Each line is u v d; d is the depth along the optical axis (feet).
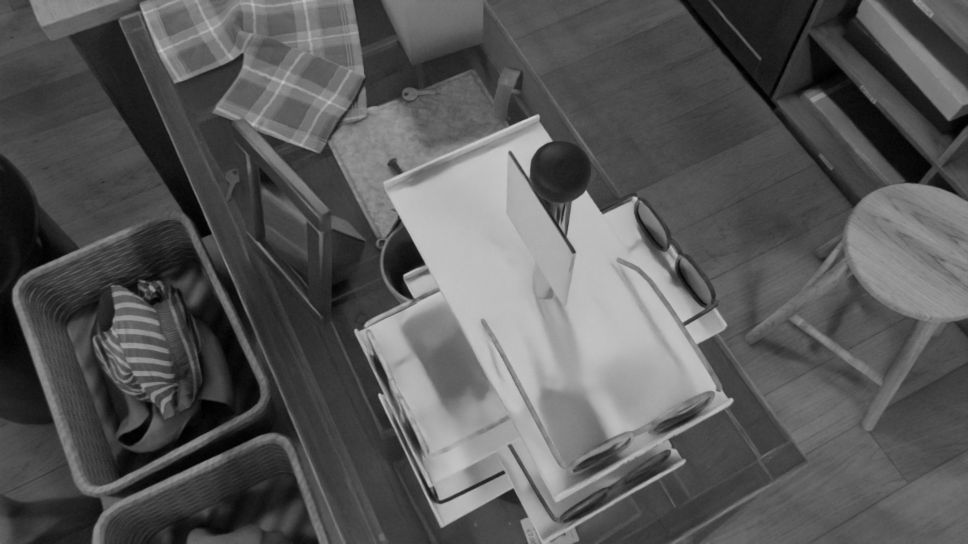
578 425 2.132
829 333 6.756
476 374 2.510
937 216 5.562
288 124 3.858
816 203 7.315
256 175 3.144
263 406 4.463
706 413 2.121
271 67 3.977
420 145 3.805
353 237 3.482
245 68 4.000
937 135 6.222
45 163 7.470
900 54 6.197
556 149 1.780
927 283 5.337
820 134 7.312
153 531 4.582
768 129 7.683
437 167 2.492
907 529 6.070
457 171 2.486
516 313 2.274
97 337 4.813
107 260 5.024
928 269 5.385
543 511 2.621
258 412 4.455
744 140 7.626
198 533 4.443
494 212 2.421
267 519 4.646
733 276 6.985
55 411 4.446
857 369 6.617
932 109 6.182
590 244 2.374
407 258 3.422
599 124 7.699
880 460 6.291
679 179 7.428
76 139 7.590
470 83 3.970
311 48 4.068
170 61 4.026
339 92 3.925
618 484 2.534
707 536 4.139
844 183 7.113
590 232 2.392
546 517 2.613
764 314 6.828
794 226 7.208
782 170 7.476
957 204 5.598
